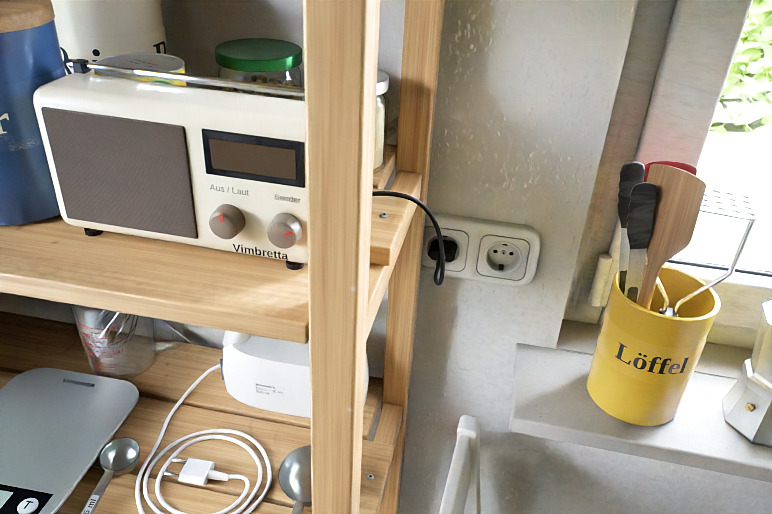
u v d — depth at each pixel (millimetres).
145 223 500
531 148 717
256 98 471
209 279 481
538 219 757
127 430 800
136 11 607
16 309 1019
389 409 872
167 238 507
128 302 464
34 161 515
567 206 742
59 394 819
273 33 713
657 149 730
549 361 819
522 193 745
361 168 373
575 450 923
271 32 713
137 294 462
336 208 388
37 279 473
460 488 799
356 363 450
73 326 965
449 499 767
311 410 480
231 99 466
